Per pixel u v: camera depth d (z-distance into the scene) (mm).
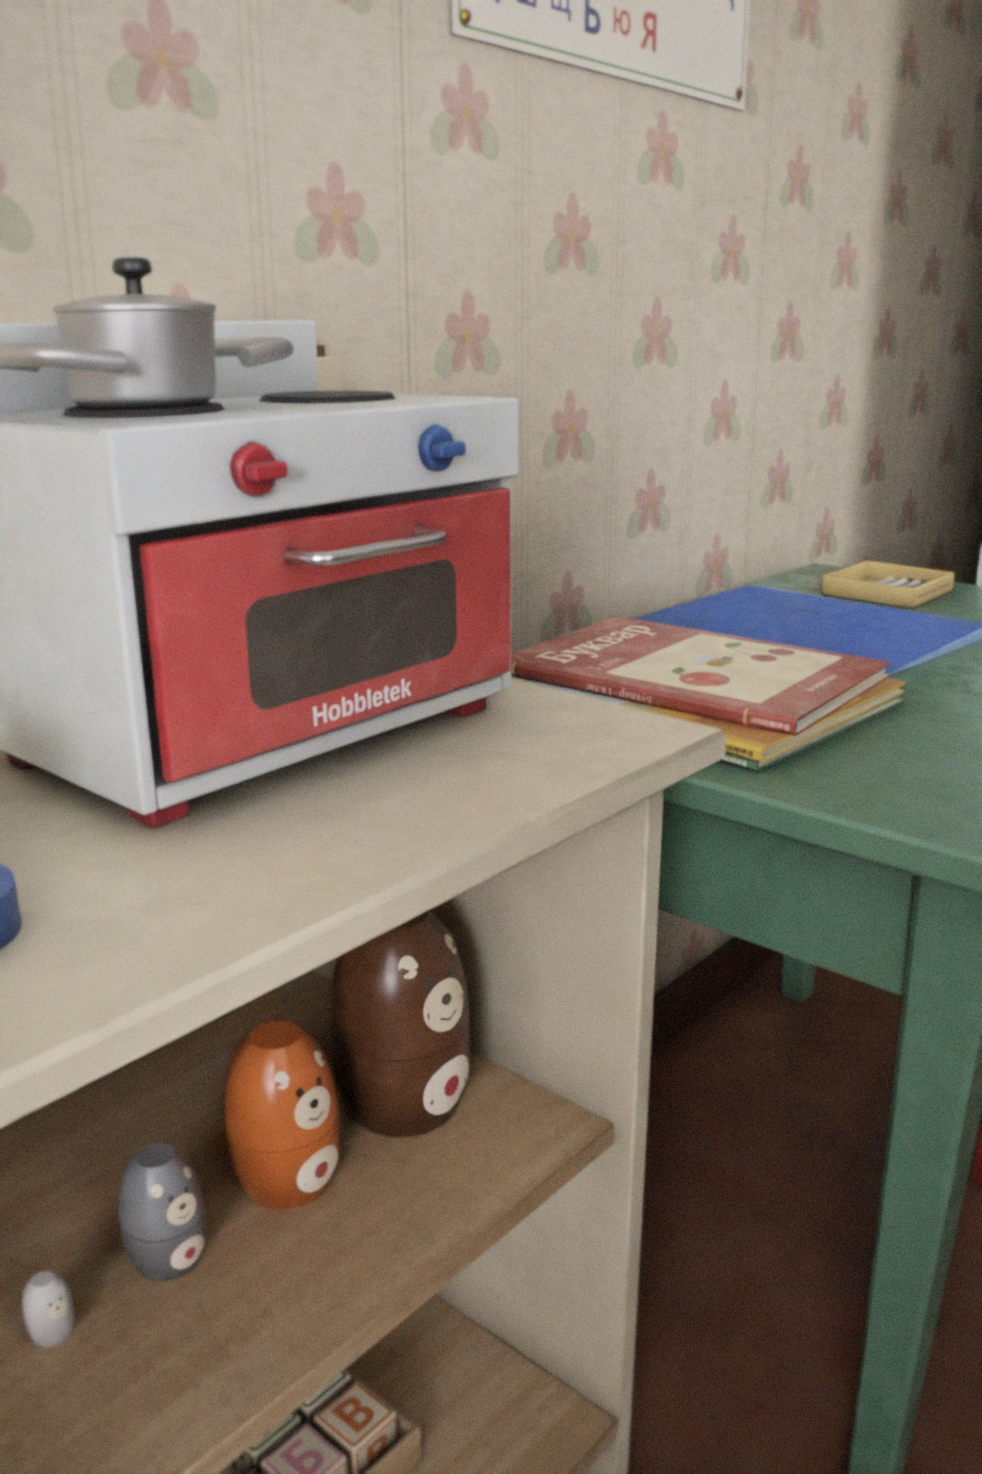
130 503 446
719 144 1110
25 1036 356
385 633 561
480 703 655
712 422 1205
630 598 1160
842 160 1296
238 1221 642
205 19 685
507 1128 718
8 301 635
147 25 658
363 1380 826
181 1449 507
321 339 804
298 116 749
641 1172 733
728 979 1488
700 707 780
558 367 1001
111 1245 625
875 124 1337
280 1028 647
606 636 940
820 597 1181
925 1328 764
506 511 609
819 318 1332
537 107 913
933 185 1489
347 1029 690
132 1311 581
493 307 925
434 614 585
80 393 498
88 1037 358
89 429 442
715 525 1254
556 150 940
